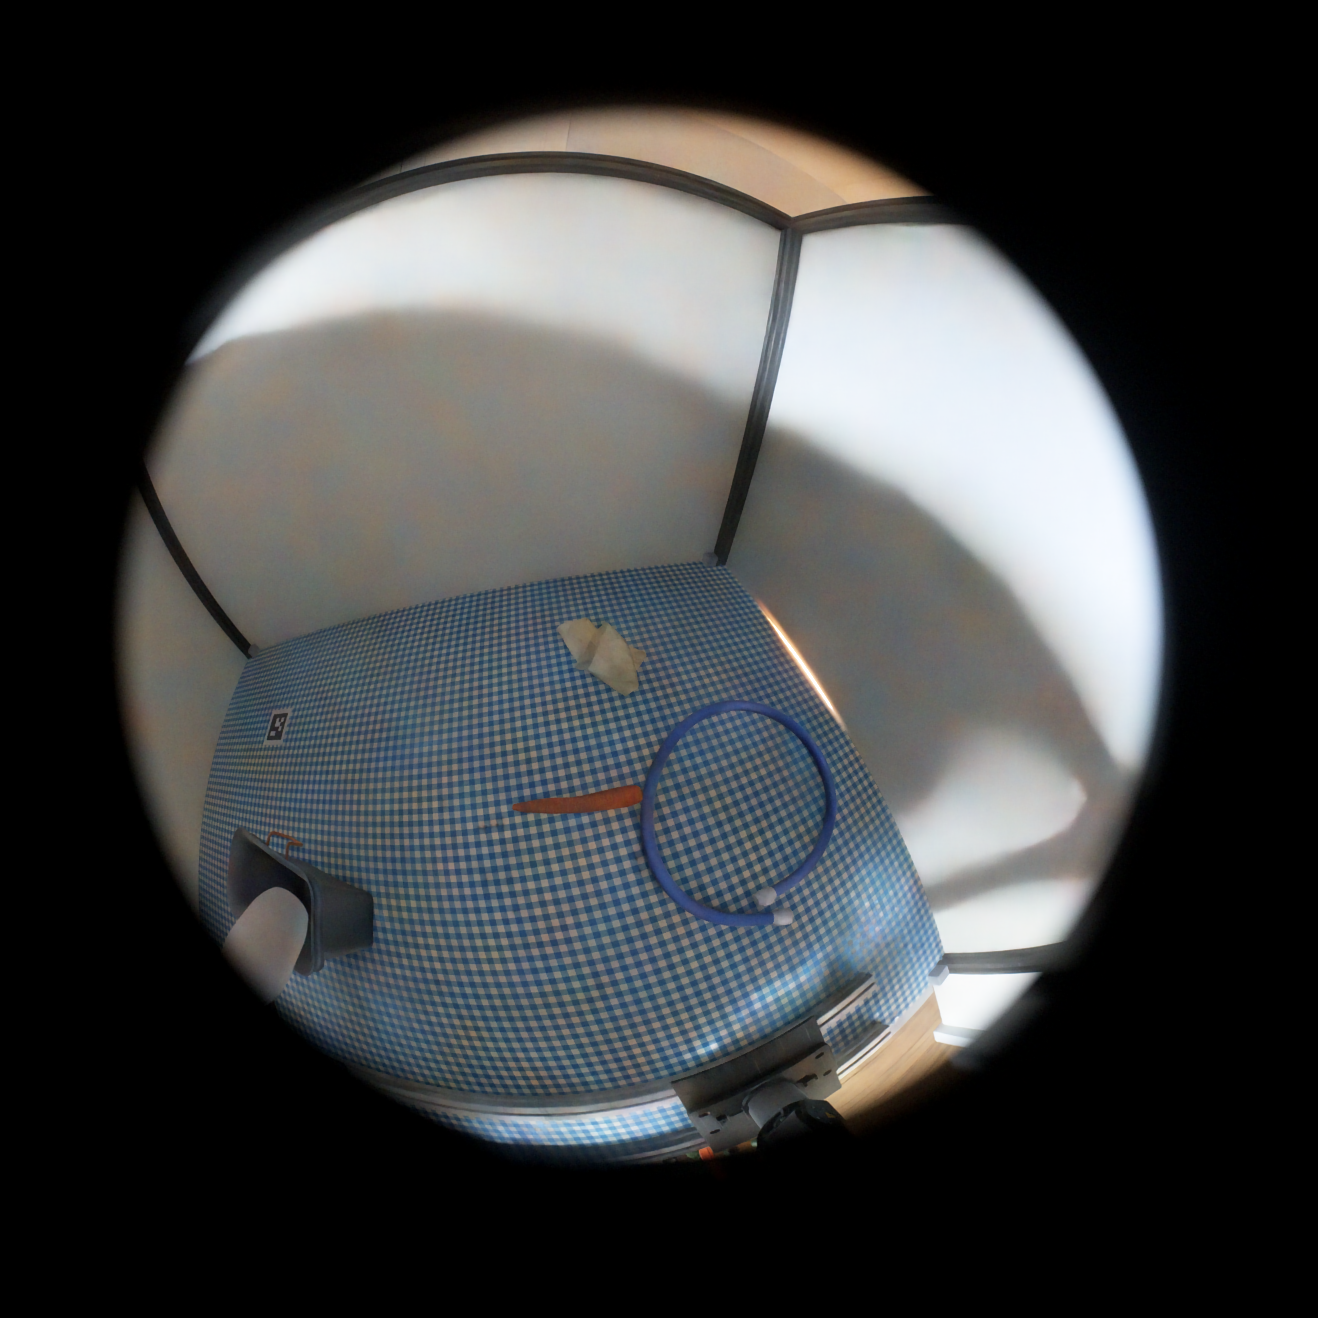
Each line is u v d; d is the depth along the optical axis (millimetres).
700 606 620
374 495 360
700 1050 112
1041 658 117
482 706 422
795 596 522
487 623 539
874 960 163
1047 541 94
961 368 110
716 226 163
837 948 195
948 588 236
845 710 435
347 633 480
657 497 571
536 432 405
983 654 196
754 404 445
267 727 285
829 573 431
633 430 451
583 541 598
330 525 347
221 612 254
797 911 246
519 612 566
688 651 533
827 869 282
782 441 446
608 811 341
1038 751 108
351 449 283
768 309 298
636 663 498
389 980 113
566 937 225
